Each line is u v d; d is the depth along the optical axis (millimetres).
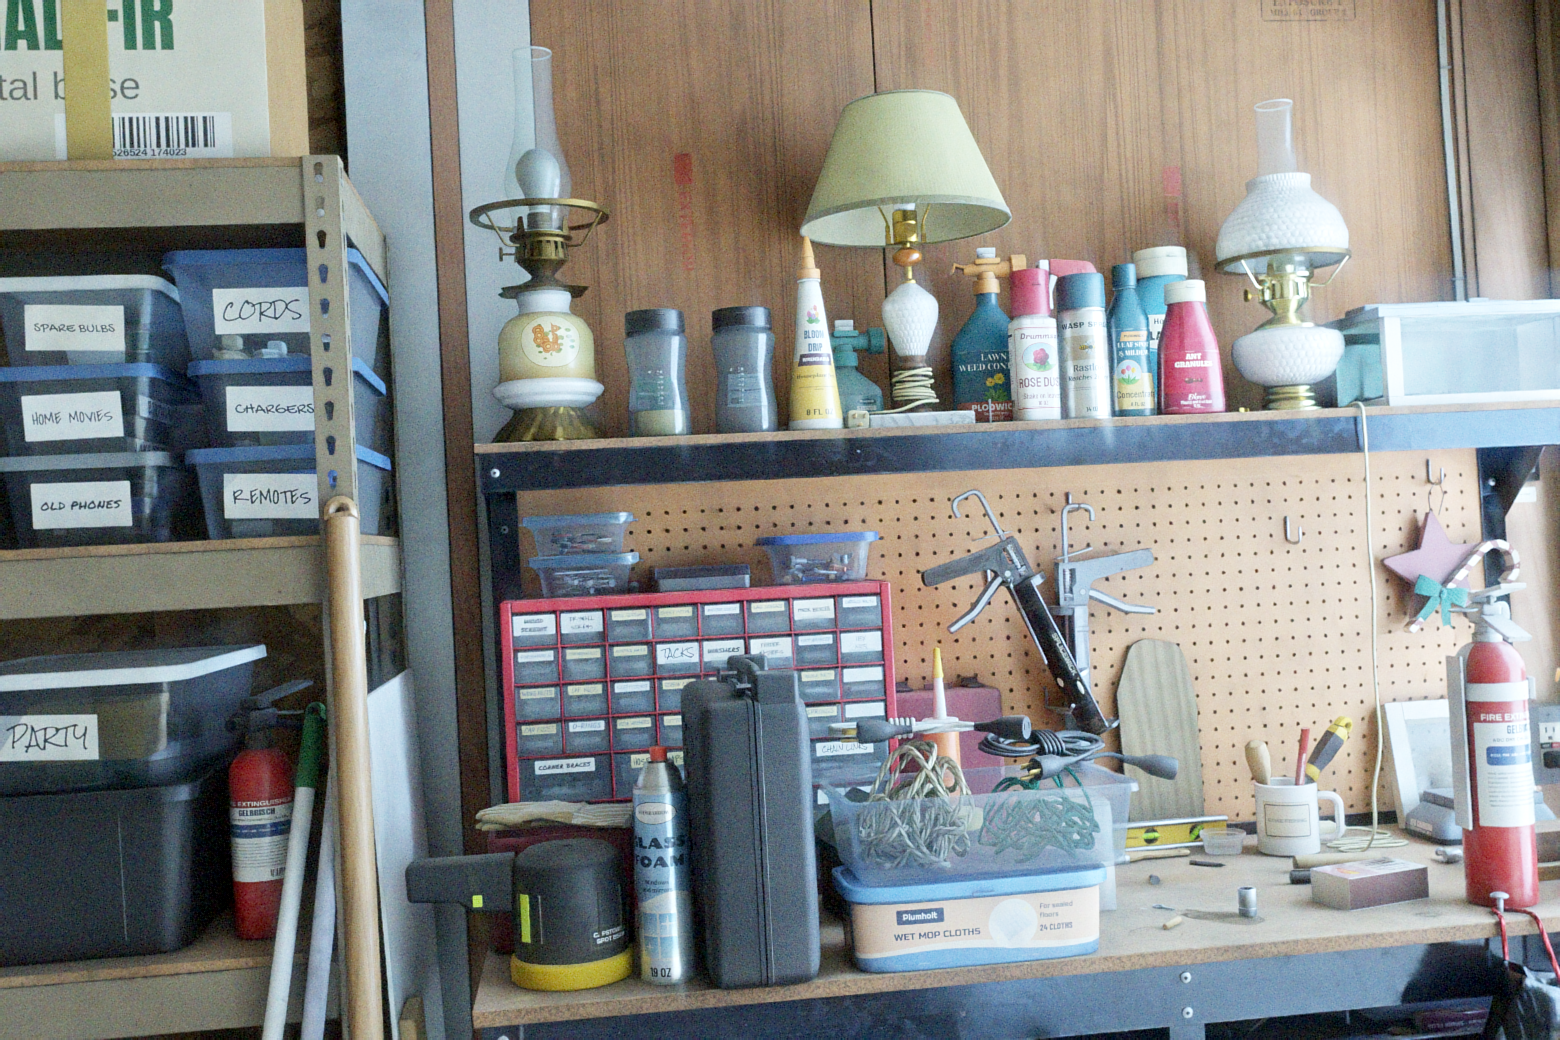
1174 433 2056
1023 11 2298
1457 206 2378
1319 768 2113
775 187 2244
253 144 1739
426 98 2180
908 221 2091
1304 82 2352
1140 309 2087
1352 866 1836
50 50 1710
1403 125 2370
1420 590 2236
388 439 2140
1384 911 1767
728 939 1576
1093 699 2092
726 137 2237
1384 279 2360
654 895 1621
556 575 2126
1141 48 2320
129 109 1720
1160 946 1668
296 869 1685
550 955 1618
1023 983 1643
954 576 2098
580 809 1836
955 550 2199
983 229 2186
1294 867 1991
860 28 2266
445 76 2184
